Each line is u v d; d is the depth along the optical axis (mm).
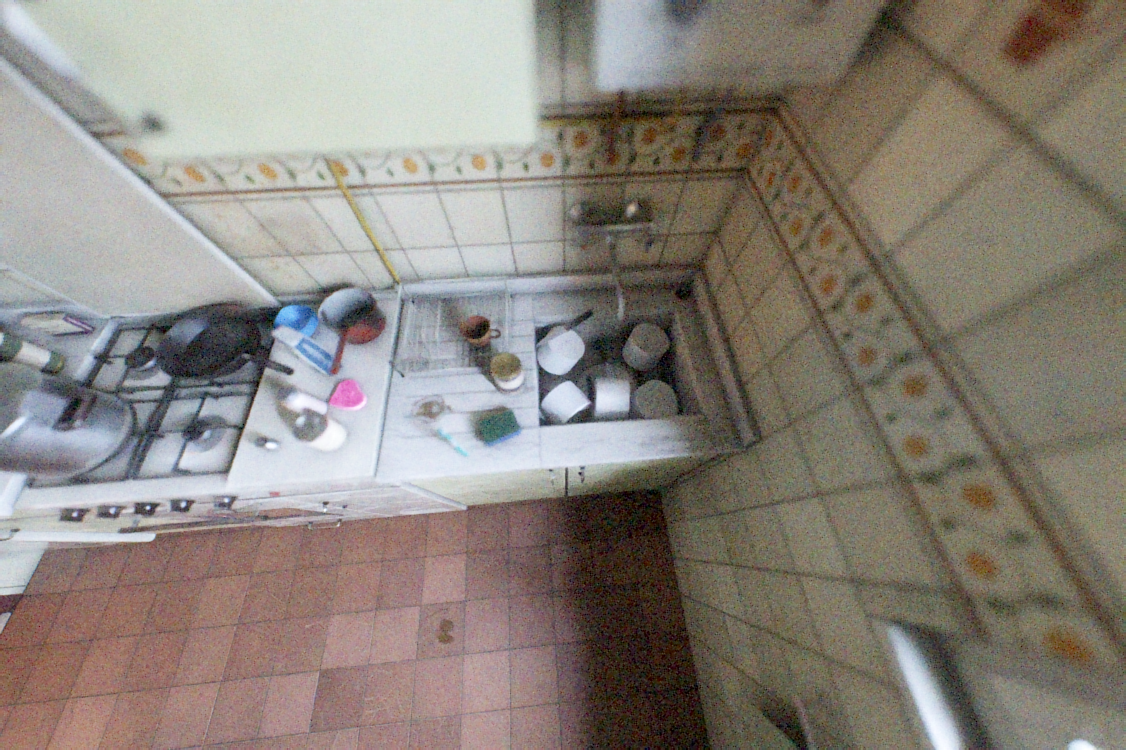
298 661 1343
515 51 322
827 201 551
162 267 822
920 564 450
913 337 436
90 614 1402
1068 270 303
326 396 861
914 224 425
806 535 659
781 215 659
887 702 513
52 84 531
